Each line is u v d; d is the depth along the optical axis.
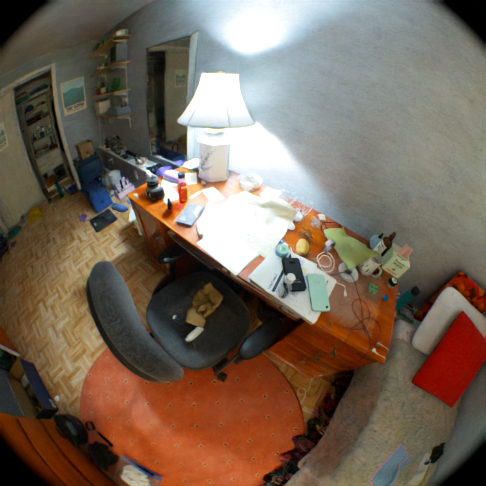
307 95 0.743
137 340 0.376
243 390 0.963
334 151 0.856
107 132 2.199
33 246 1.356
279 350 0.972
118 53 0.929
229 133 1.157
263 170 1.194
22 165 1.257
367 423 0.487
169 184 1.045
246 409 0.876
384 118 0.596
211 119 0.745
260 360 1.112
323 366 0.789
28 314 0.888
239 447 0.685
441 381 0.446
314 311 0.592
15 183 1.256
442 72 0.243
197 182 1.085
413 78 0.375
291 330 0.774
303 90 0.736
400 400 0.516
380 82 0.494
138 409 0.755
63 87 1.157
